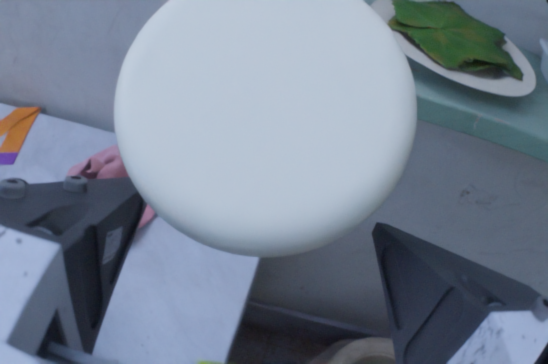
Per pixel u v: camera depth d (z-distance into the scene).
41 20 0.541
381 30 0.083
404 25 0.301
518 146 0.261
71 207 0.073
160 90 0.081
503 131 0.257
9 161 0.607
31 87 0.682
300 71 0.081
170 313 0.464
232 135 0.079
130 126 0.080
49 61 0.611
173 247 0.529
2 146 0.630
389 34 0.084
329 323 1.086
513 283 0.080
